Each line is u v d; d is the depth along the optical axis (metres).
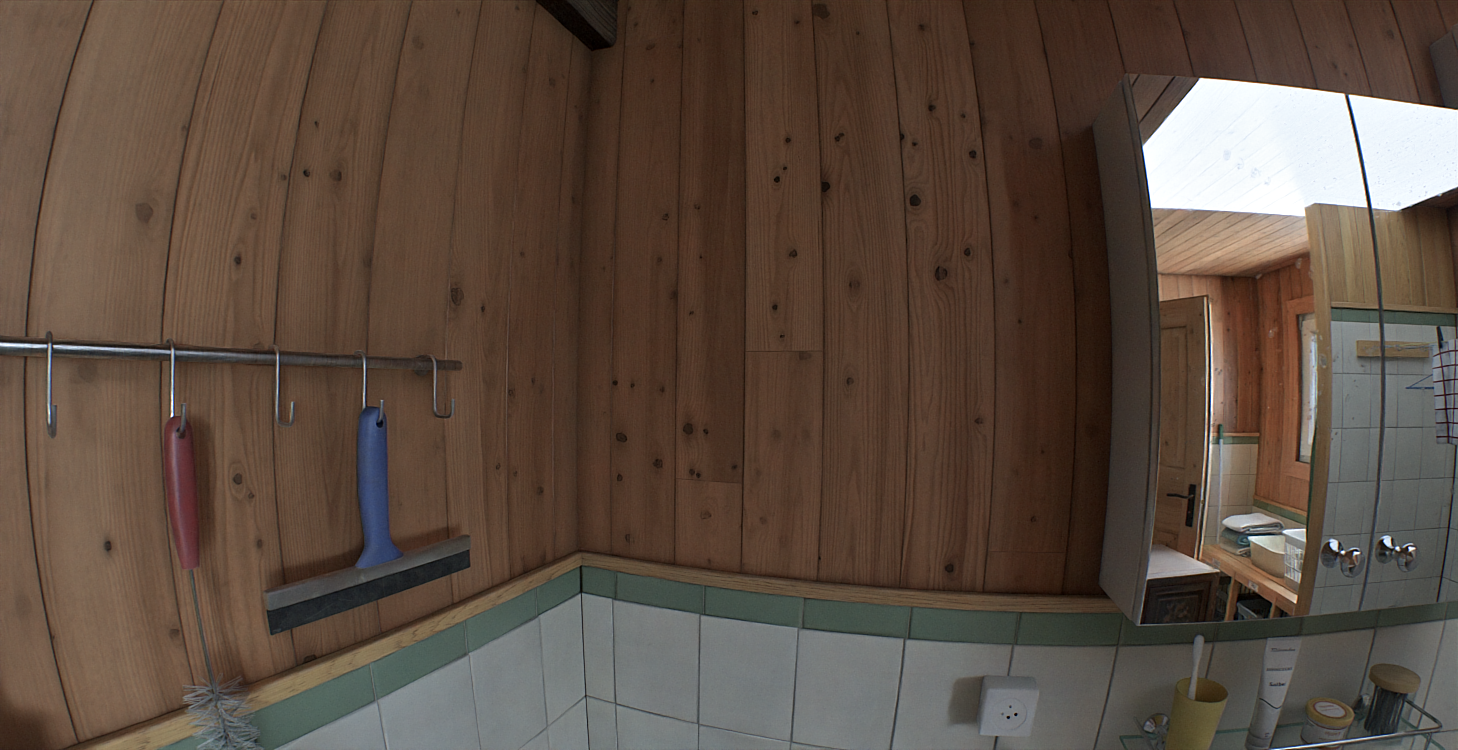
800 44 0.779
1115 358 0.612
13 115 0.194
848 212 0.756
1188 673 0.557
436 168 0.606
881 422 0.738
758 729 0.783
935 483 0.711
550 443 0.840
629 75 0.886
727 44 0.822
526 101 0.754
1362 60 0.442
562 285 0.864
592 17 0.822
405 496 0.576
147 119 0.292
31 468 0.226
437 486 0.623
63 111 0.227
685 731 0.827
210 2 0.317
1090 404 0.636
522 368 0.777
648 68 0.873
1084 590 0.630
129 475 0.298
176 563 0.329
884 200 0.737
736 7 0.817
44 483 0.234
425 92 0.575
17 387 0.218
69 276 0.251
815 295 0.772
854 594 0.730
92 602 0.257
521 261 0.768
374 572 0.462
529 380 0.792
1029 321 0.667
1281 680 0.447
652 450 0.860
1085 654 0.618
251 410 0.406
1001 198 0.679
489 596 0.678
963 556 0.694
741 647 0.796
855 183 0.752
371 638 0.510
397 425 0.568
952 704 0.681
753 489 0.801
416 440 0.594
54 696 0.214
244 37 0.357
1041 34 0.649
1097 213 0.630
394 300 0.561
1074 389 0.645
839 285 0.760
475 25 0.637
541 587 0.796
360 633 0.502
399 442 0.570
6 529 0.204
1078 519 0.638
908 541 0.722
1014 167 0.671
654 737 0.847
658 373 0.857
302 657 0.433
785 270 0.788
